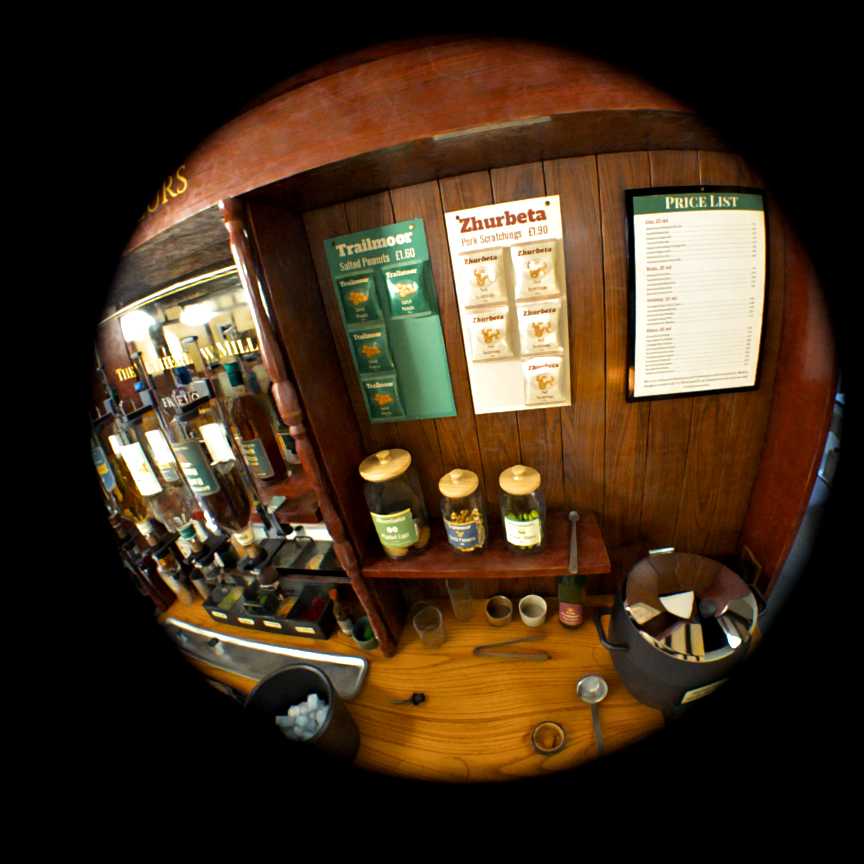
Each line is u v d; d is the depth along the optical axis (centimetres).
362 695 75.4
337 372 73.6
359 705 72.9
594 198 56.7
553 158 54.6
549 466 79.0
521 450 78.2
